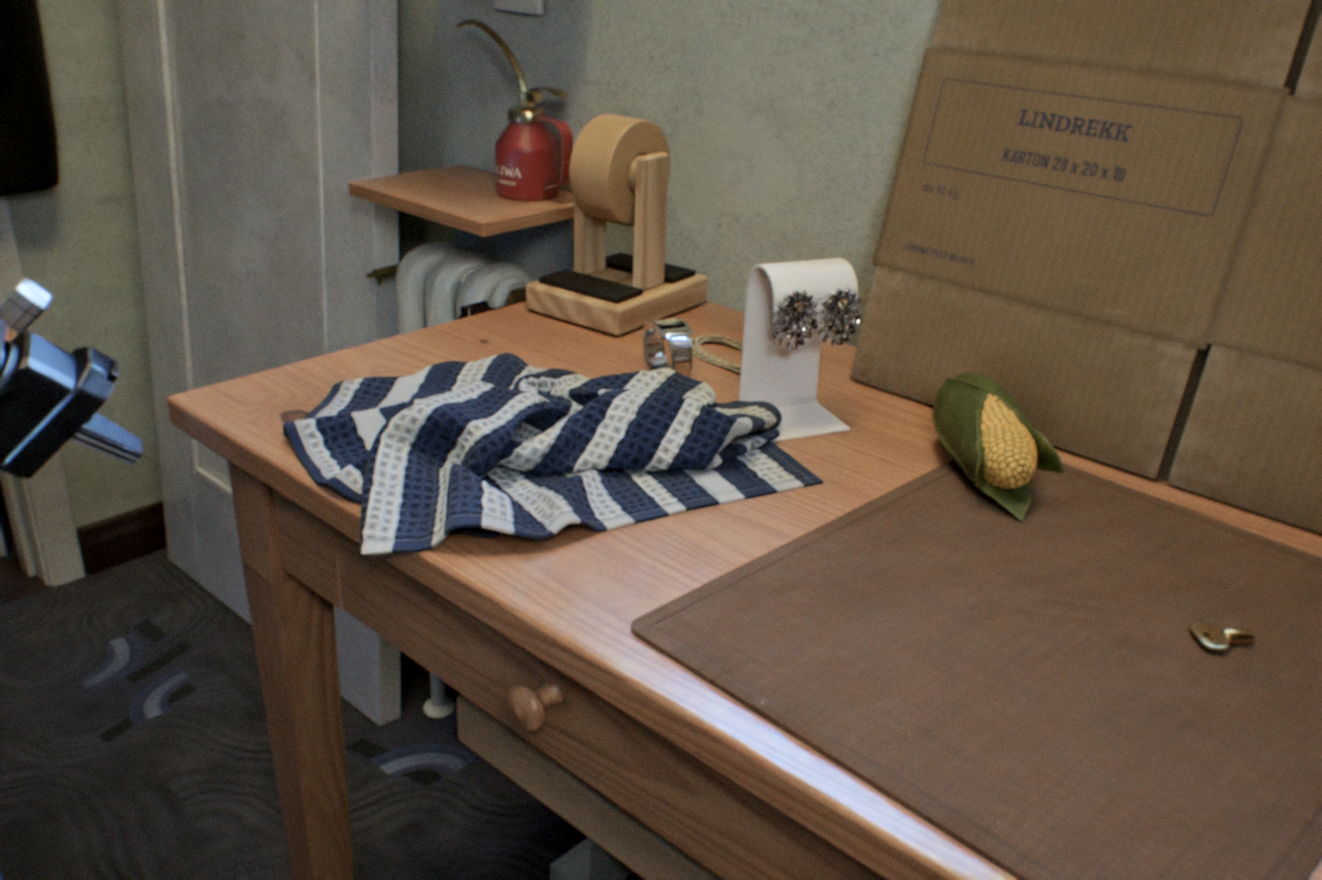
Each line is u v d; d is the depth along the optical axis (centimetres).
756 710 58.6
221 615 196.6
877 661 62.5
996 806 52.6
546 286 113.3
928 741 56.6
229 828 151.9
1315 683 62.1
